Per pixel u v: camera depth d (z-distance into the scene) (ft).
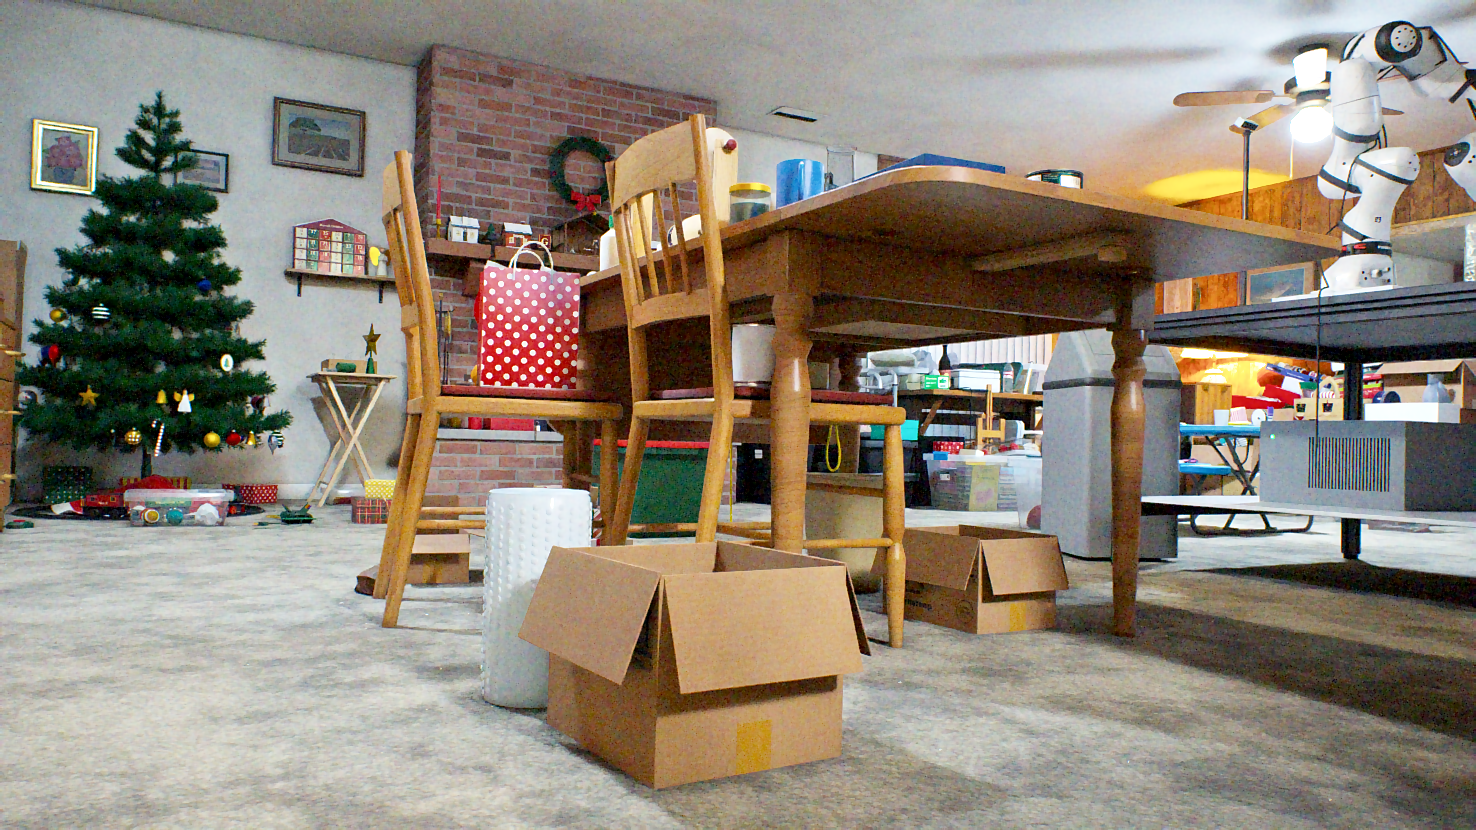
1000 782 3.937
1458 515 9.101
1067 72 18.907
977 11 16.356
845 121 22.124
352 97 19.016
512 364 7.223
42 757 3.939
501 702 4.832
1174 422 11.884
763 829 3.394
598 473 13.784
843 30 17.245
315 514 15.321
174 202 14.710
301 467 18.587
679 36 17.688
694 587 3.819
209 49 17.912
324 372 16.682
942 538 7.272
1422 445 9.715
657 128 20.412
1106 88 19.693
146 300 14.295
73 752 4.007
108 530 12.295
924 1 16.037
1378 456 9.780
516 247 18.381
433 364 6.821
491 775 3.852
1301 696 5.472
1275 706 5.234
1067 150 23.852
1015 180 4.758
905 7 16.275
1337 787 3.993
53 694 4.854
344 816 3.417
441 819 3.409
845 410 6.265
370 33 17.937
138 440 13.539
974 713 4.935
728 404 5.928
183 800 3.526
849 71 19.140
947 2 16.052
